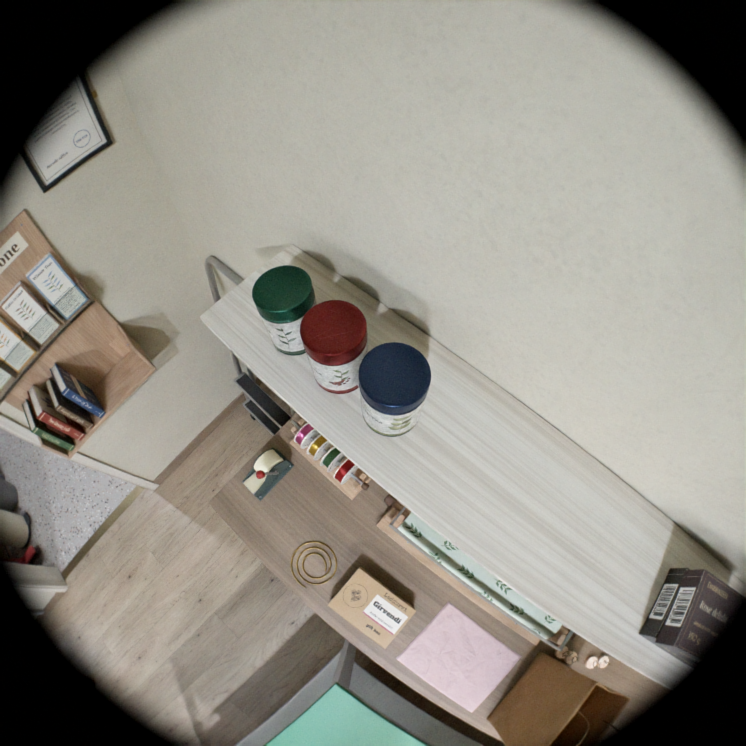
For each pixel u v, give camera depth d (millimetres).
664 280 228
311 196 480
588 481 439
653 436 345
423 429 472
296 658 1438
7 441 1830
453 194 321
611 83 154
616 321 291
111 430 1309
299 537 937
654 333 267
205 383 1707
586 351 344
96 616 1397
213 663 1381
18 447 1822
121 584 1520
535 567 389
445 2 173
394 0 190
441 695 733
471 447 462
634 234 223
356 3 207
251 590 1591
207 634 1455
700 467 312
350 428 471
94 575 1516
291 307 424
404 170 338
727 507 306
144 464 1624
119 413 1305
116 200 814
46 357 865
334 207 465
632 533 402
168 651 1377
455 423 477
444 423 477
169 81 466
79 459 1196
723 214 158
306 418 475
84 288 849
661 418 320
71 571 1497
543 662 725
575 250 274
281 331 460
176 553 1646
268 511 966
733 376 223
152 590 1531
